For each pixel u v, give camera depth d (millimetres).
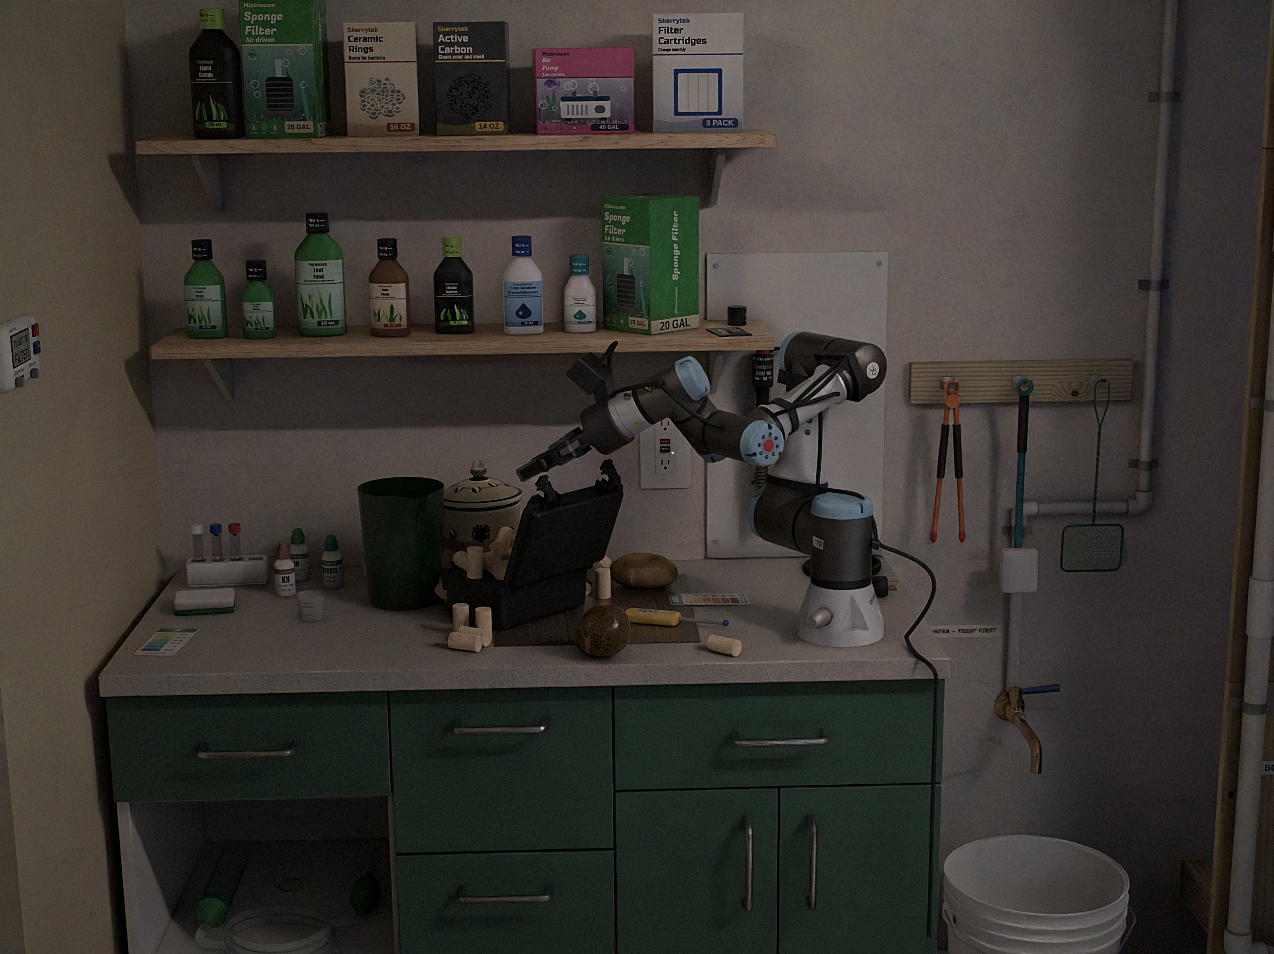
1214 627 3143
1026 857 3147
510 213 2937
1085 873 3101
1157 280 2977
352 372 2987
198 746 2573
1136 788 3206
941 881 3233
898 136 2932
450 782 2599
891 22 2891
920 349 3013
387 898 2927
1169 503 3089
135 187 2895
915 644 2617
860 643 2611
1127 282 3000
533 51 2783
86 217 2596
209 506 3029
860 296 2983
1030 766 3189
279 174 2910
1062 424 3051
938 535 3087
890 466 3057
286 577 2873
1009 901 3162
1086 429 3055
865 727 2603
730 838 2635
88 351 2594
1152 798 3212
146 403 2944
